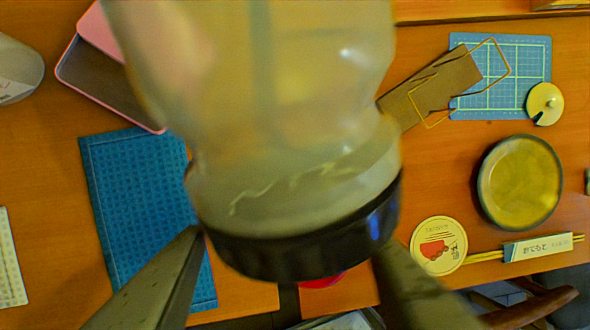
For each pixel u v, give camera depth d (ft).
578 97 2.127
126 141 1.393
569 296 2.408
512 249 2.086
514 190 2.065
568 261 2.197
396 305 0.330
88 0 1.344
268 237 0.346
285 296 4.448
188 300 0.377
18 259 1.368
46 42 1.331
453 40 1.966
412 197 2.000
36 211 1.366
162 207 1.433
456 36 1.967
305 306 1.945
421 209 2.013
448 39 1.969
